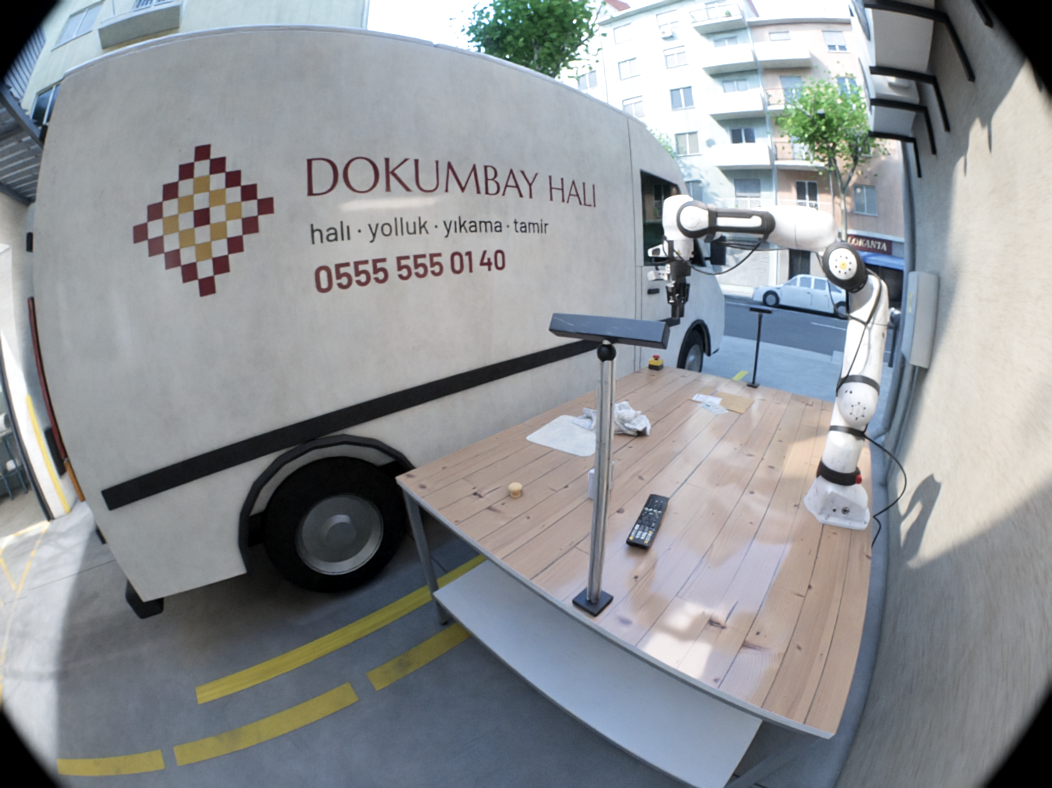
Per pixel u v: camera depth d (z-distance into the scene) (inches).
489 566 57.54
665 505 35.93
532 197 69.24
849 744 20.80
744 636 20.81
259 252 39.95
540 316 77.95
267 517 48.83
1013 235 11.61
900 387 80.28
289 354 46.32
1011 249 12.83
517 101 60.58
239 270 38.66
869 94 42.17
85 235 20.76
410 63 44.70
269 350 44.16
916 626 23.80
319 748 30.78
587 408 59.09
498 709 40.43
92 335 24.99
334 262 47.75
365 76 41.03
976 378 25.84
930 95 23.25
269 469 46.36
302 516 52.04
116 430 29.37
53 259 17.48
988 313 21.71
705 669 19.11
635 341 18.27
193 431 38.04
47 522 52.20
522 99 61.17
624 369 104.86
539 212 71.37
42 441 53.50
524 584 30.99
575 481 43.44
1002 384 17.68
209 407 39.34
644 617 24.49
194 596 51.91
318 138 40.34
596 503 23.14
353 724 35.86
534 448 51.80
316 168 41.76
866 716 22.36
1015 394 14.33
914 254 66.58
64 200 16.13
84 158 16.30
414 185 52.72
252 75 29.77
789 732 27.65
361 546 62.07
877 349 24.20
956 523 24.05
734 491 38.09
